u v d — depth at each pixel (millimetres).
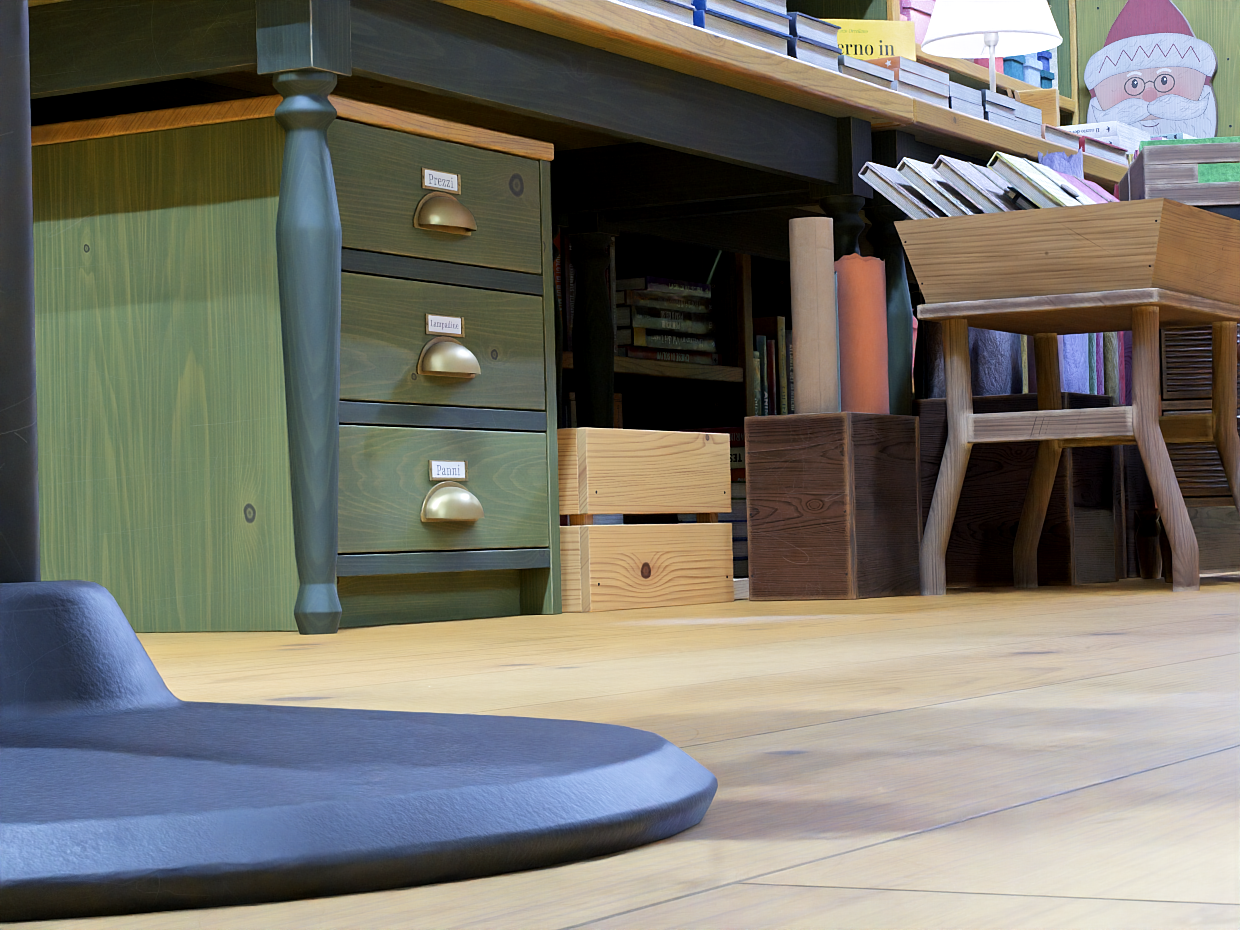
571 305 3962
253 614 2552
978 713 1142
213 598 2575
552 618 2729
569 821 650
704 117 3117
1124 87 5715
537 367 2861
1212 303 3286
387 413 2613
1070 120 5793
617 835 665
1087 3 5779
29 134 773
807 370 3201
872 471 3218
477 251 2766
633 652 1854
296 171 2431
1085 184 3447
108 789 622
